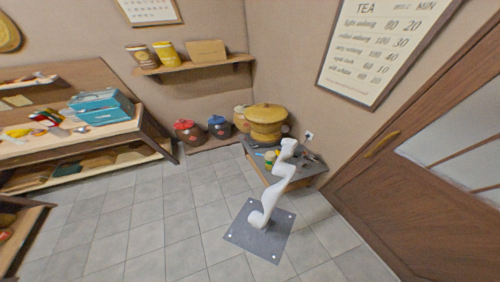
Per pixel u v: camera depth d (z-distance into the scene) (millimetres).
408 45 477
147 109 1710
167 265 1166
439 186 588
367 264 1107
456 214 587
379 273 1067
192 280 1093
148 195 1631
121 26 1124
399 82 555
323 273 1083
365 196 992
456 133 2096
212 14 1238
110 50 1210
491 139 428
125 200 1601
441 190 588
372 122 714
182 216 1442
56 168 1735
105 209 1538
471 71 406
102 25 1089
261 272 1105
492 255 544
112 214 1495
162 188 1687
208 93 1799
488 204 489
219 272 1118
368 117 721
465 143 1948
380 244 1053
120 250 1259
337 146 1002
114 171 1914
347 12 589
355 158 910
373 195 926
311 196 1522
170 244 1272
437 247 712
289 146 902
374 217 1003
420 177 635
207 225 1369
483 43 373
